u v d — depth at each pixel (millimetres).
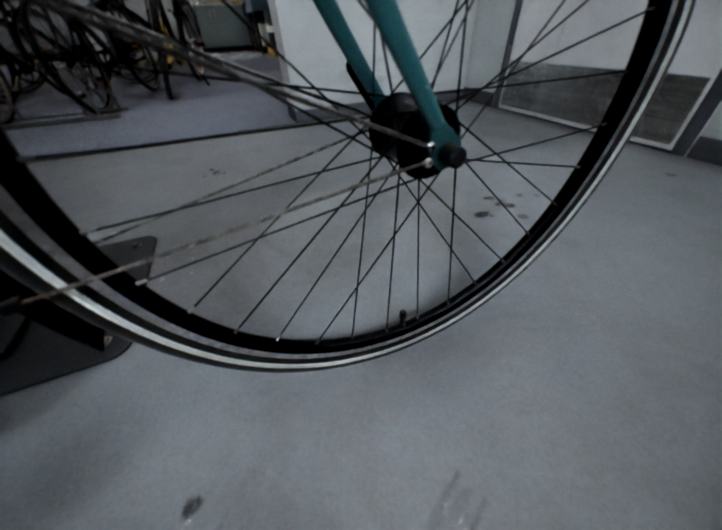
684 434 427
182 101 2555
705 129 1110
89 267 236
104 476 416
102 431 462
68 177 1287
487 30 1826
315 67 1694
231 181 1184
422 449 423
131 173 1298
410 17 1738
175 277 739
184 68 4692
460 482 392
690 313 590
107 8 2485
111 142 1674
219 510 380
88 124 2018
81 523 379
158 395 502
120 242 863
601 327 571
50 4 138
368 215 931
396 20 180
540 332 568
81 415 483
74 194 1148
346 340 445
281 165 305
